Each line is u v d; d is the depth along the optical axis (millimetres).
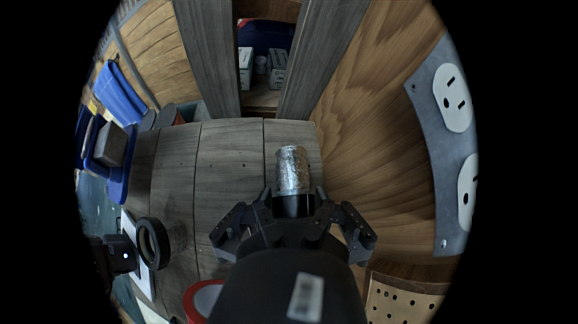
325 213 90
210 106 234
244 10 108
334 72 184
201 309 83
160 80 725
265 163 215
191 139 201
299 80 204
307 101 256
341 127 185
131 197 127
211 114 258
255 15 118
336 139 202
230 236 84
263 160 216
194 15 71
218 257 75
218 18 89
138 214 126
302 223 91
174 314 79
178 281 118
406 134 67
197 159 194
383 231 92
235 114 275
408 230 56
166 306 79
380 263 76
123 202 77
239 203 121
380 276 60
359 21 85
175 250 111
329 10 86
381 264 73
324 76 192
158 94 853
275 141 230
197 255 147
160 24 286
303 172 158
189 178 182
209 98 213
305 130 249
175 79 817
